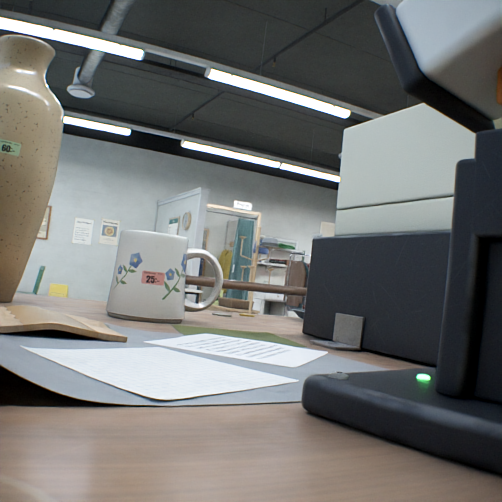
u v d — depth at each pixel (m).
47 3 4.588
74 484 0.106
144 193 8.658
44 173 0.500
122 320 0.476
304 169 7.789
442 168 0.397
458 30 0.181
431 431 0.153
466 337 0.173
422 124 0.422
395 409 0.165
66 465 0.116
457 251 0.179
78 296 8.166
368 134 0.488
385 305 0.420
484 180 0.173
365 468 0.138
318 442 0.160
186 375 0.243
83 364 0.237
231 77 4.451
